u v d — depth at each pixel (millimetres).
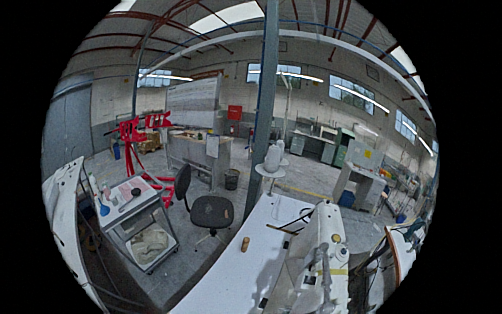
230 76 5037
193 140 1998
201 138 1999
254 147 877
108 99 2545
